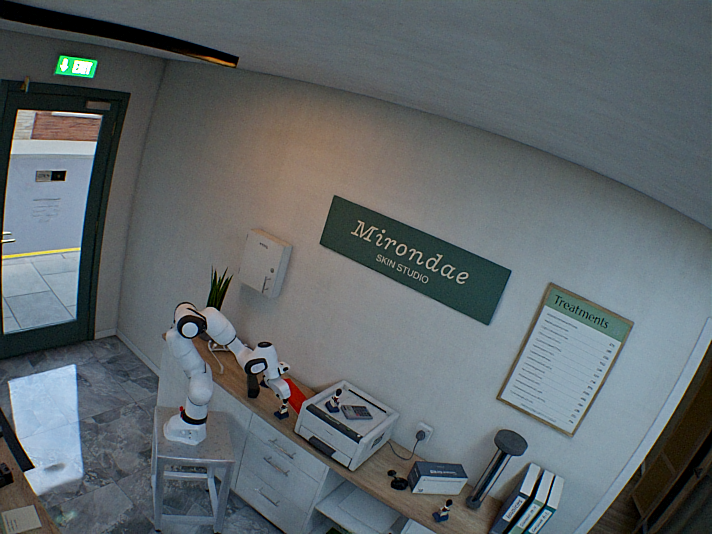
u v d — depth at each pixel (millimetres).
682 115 463
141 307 3471
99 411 2787
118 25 1323
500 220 1961
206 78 2825
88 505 2012
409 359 2272
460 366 2133
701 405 2901
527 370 1948
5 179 2328
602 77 507
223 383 2376
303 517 2221
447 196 2078
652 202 1590
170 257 3183
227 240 2845
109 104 2779
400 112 2146
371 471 2067
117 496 2181
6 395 2442
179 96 2987
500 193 1946
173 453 1931
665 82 392
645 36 312
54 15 1087
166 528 2122
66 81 2423
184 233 3069
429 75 1051
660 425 1615
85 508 1981
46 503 1865
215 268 2932
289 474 2226
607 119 729
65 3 924
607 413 1769
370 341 2379
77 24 1180
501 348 2019
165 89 3072
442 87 1170
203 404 1998
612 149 1010
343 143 2332
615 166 1275
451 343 2146
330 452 2023
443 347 2170
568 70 553
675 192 1122
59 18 1109
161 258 3246
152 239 3287
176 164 3053
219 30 1178
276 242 2532
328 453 2028
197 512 2330
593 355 1781
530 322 1936
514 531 1721
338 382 2516
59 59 2252
